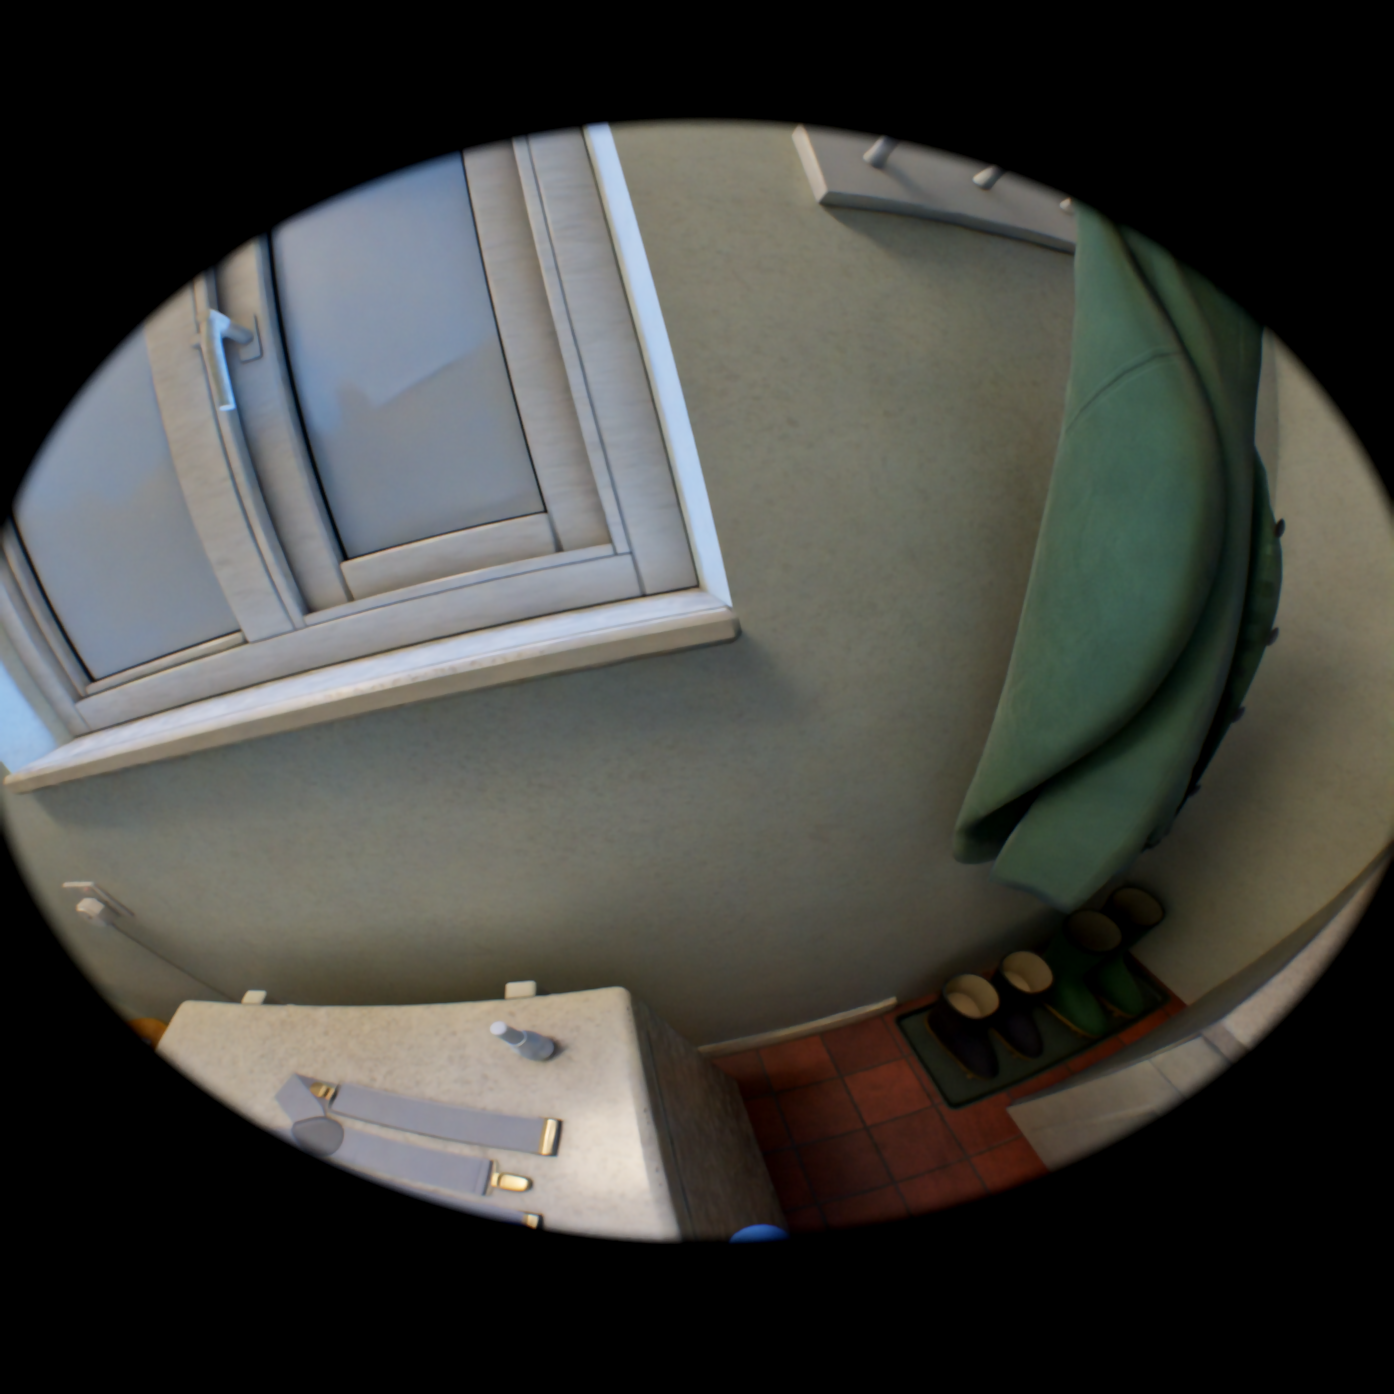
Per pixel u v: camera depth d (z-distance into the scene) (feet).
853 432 0.928
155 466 0.883
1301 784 1.466
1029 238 0.673
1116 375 0.550
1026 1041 2.103
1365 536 0.963
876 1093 2.141
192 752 0.889
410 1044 1.001
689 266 0.678
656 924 1.604
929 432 0.954
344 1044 0.968
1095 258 0.442
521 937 1.517
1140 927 2.081
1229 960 1.764
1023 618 1.031
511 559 1.285
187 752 0.879
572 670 1.017
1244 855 1.792
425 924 1.402
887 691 1.281
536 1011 1.156
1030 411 0.960
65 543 0.869
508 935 1.500
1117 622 0.735
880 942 2.090
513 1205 0.511
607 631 1.004
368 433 1.064
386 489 1.160
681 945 1.715
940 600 1.178
